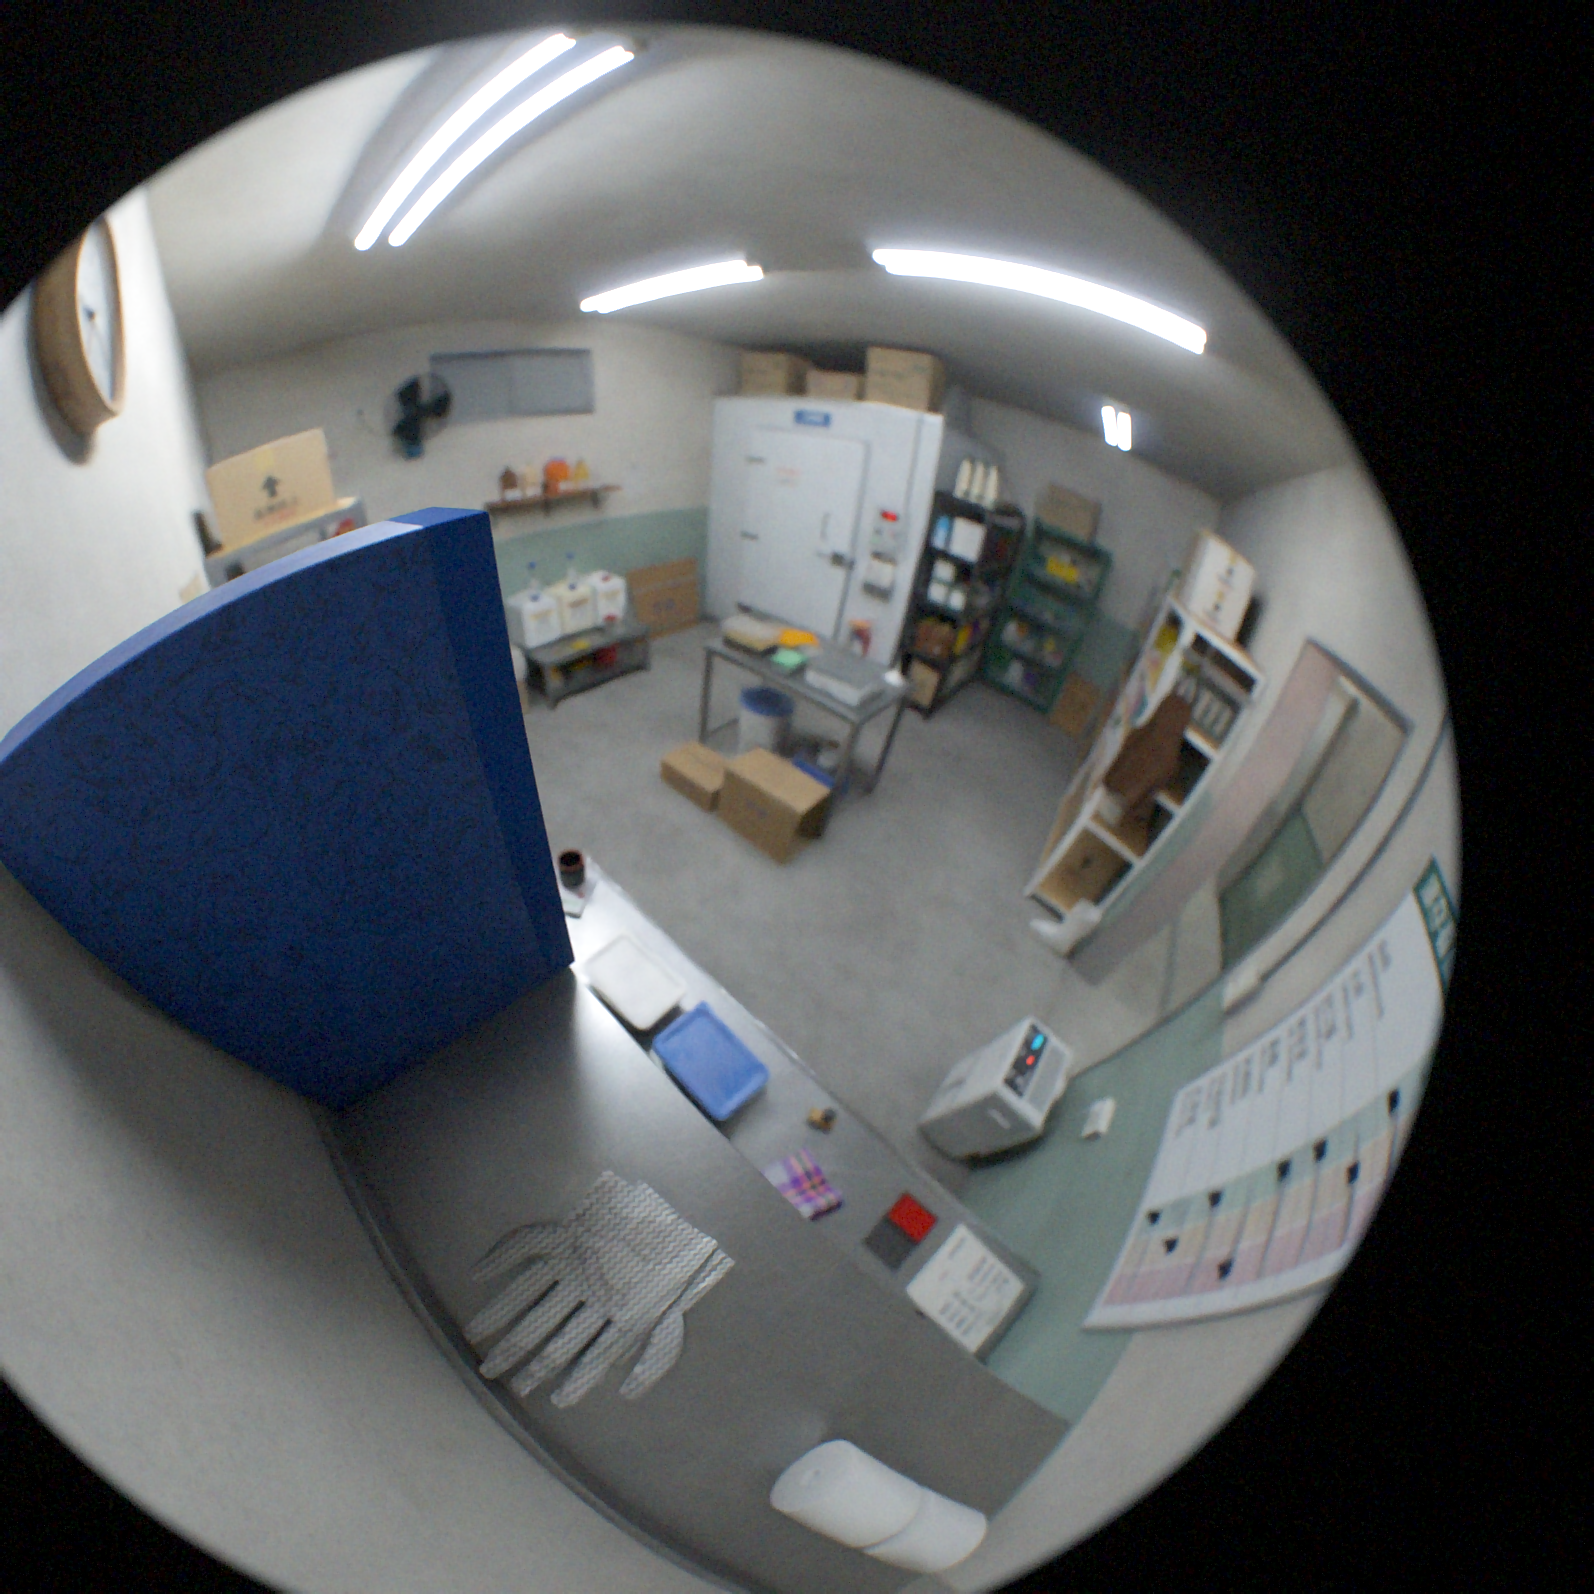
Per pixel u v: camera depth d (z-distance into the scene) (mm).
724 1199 289
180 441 650
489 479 2620
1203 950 1808
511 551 3082
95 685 93
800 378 2693
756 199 533
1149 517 1970
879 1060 1739
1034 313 668
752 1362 202
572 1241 254
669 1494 124
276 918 201
